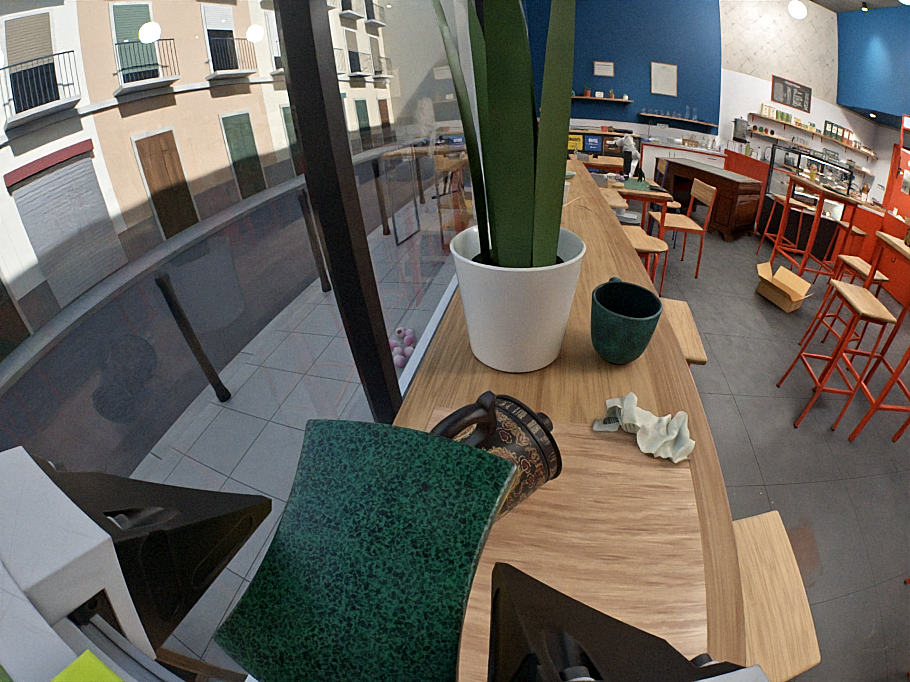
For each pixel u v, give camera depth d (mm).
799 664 171
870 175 2681
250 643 61
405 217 4550
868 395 901
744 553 367
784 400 1364
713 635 140
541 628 52
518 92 248
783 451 1131
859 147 2579
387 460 99
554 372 398
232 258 4602
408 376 1080
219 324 2986
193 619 873
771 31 2489
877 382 1179
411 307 2593
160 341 2883
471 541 81
